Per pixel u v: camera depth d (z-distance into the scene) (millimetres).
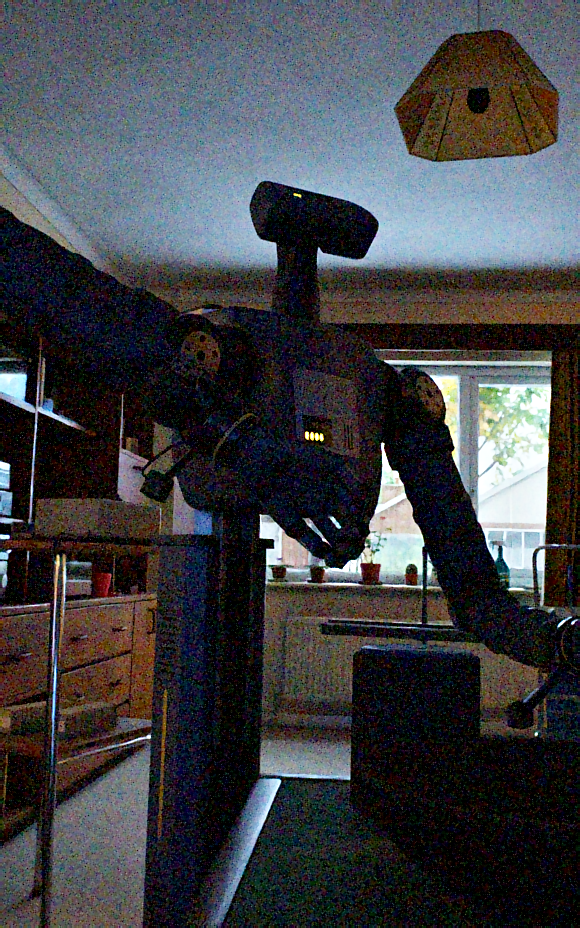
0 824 2861
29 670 2997
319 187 4070
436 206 4245
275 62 3075
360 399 1380
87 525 2192
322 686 5266
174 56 3056
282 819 713
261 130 3555
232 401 895
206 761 1356
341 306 5574
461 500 1429
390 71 3111
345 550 861
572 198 4114
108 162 3876
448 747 664
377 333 5300
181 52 3031
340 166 3853
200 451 900
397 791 505
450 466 1455
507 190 4047
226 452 884
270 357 1262
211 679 1370
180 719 1355
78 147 3744
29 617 2989
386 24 2845
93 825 3204
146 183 4079
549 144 2563
